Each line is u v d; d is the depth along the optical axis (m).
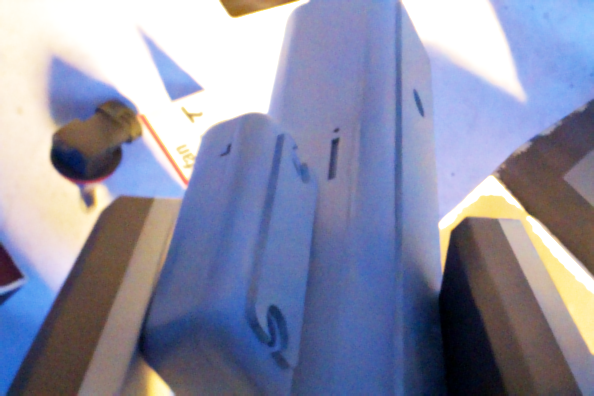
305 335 0.099
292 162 0.106
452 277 0.113
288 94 0.142
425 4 0.390
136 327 0.081
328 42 0.151
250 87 0.424
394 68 0.145
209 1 0.421
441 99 0.397
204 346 0.081
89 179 0.425
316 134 0.130
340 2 0.161
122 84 0.445
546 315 0.095
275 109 0.140
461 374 0.104
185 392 0.085
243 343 0.083
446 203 0.406
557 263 0.198
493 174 0.201
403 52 0.151
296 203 0.103
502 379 0.086
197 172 0.100
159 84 0.439
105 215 0.103
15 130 0.471
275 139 0.106
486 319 0.096
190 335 0.081
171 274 0.087
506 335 0.091
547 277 0.104
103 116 0.436
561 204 0.215
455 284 0.111
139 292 0.087
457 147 0.399
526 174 0.213
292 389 0.093
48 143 0.467
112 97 0.449
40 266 0.485
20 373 0.075
